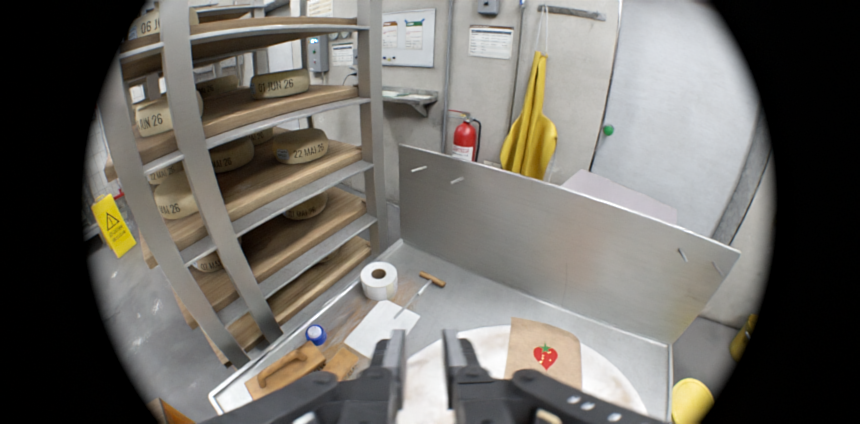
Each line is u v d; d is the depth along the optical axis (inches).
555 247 26.01
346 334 25.31
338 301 28.94
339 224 33.22
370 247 41.37
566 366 20.42
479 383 2.99
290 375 18.98
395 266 34.47
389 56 77.05
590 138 57.50
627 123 58.70
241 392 17.76
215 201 17.01
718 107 41.29
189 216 19.09
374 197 34.80
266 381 17.98
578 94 54.82
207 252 17.19
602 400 2.23
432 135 81.95
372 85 27.77
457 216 31.37
